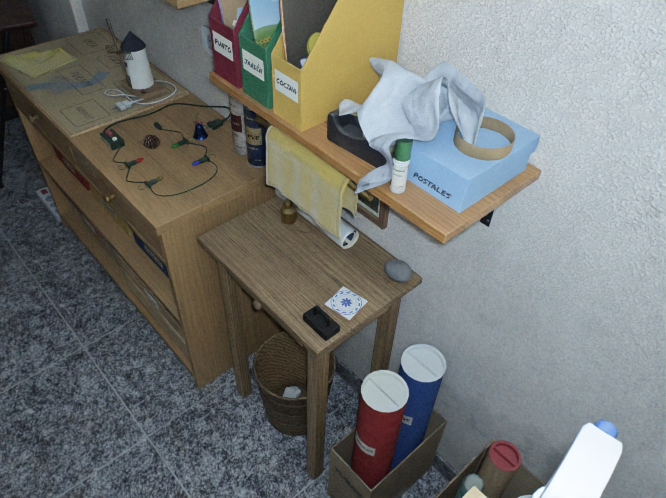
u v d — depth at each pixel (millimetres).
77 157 1750
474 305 1306
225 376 2017
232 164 1605
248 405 1940
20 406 1910
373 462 1470
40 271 2338
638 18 770
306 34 1014
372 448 1419
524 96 957
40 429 1854
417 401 1436
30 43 2972
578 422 1225
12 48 2931
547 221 1040
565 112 914
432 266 1357
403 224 1367
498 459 1314
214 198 1498
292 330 1256
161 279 1850
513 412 1382
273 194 1666
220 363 1976
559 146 950
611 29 803
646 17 762
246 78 1114
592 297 1043
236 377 1893
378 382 1355
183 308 1676
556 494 353
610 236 956
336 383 2012
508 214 1103
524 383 1300
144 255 1924
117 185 1522
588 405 1178
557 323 1138
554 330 1153
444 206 916
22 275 2320
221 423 1890
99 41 2089
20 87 1852
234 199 1565
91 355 2060
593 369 1122
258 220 1502
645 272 938
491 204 925
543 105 938
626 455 1163
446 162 882
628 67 809
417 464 1645
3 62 1949
